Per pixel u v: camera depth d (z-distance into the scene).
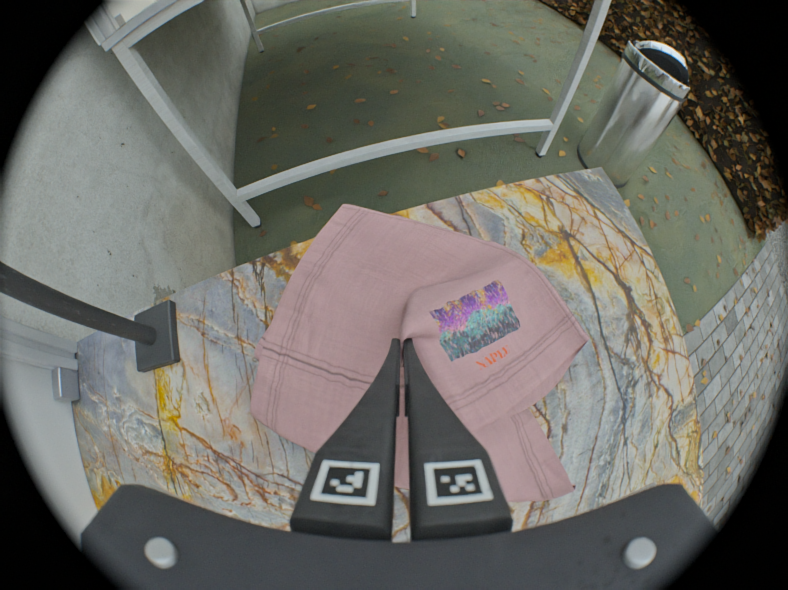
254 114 1.328
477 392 0.156
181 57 0.686
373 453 0.061
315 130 1.233
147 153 0.543
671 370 0.187
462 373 0.162
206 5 0.837
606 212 0.241
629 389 0.188
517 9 1.826
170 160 0.663
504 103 1.236
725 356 0.764
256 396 0.194
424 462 0.058
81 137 0.286
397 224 0.240
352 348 0.211
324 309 0.219
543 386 0.179
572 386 0.195
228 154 1.153
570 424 0.186
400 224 0.240
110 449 0.186
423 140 0.902
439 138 0.908
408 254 0.228
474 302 0.177
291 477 0.186
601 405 0.187
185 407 0.204
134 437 0.193
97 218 0.360
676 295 0.892
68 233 0.277
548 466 0.163
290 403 0.189
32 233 0.186
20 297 0.069
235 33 1.375
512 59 1.416
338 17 1.746
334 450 0.061
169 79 0.625
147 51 0.461
